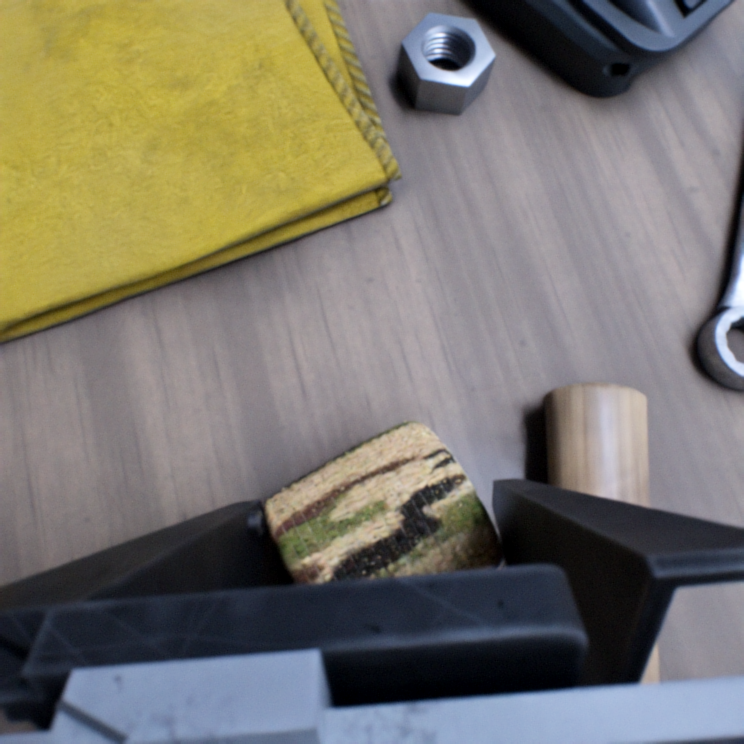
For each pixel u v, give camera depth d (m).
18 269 0.194
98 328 0.203
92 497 0.188
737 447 0.204
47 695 0.058
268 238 0.209
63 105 0.213
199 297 0.208
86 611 0.060
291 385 0.201
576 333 0.212
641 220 0.225
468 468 0.197
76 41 0.220
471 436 0.200
